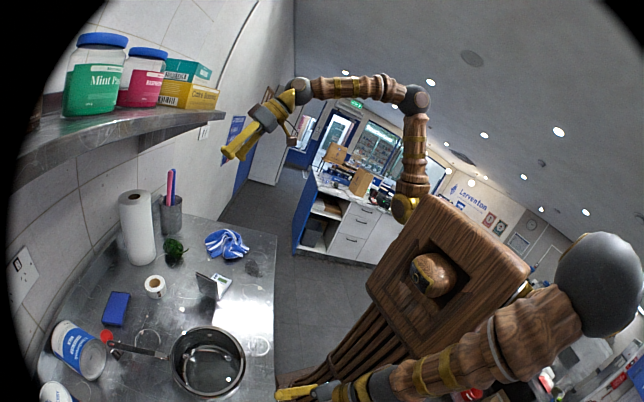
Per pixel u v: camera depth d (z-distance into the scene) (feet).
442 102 7.054
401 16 2.689
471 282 1.192
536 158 5.716
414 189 1.739
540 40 1.238
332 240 7.669
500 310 0.468
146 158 1.474
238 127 5.167
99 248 0.944
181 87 0.875
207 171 4.009
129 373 0.671
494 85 3.615
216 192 5.440
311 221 8.018
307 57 7.867
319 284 6.974
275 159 11.205
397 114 13.657
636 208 1.900
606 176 2.567
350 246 8.082
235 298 1.830
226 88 2.929
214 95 1.342
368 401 0.813
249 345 1.516
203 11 0.827
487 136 7.507
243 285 2.018
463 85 4.677
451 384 0.513
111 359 0.618
